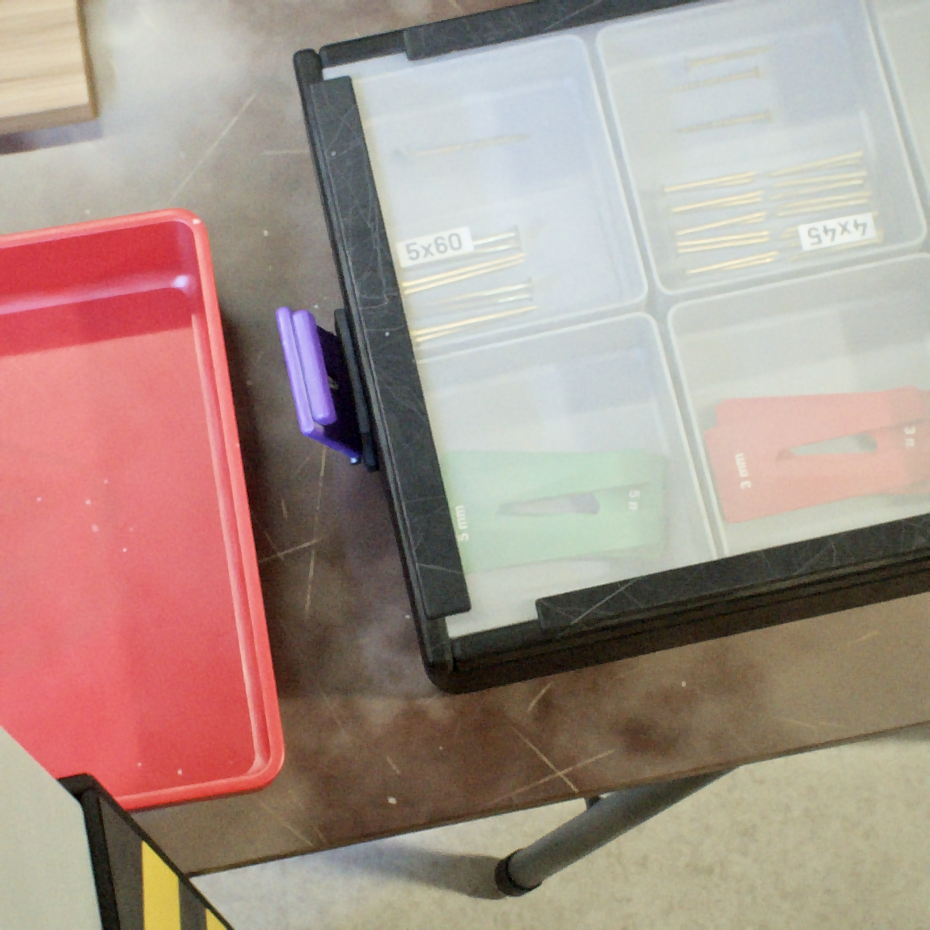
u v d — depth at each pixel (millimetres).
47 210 1251
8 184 1255
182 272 1235
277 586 1200
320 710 1184
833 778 1795
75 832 845
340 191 1155
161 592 1197
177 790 1115
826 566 1107
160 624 1193
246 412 1223
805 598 1134
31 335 1231
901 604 1194
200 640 1191
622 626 1109
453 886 1779
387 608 1197
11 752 741
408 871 1782
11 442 1217
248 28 1275
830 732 1178
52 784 813
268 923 1774
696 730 1179
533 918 1772
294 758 1179
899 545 1108
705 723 1180
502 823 1790
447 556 1110
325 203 1162
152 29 1275
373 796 1174
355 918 1774
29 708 1183
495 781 1175
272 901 1778
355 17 1276
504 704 1184
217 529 1205
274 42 1273
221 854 1168
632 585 1105
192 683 1185
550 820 1790
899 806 1789
